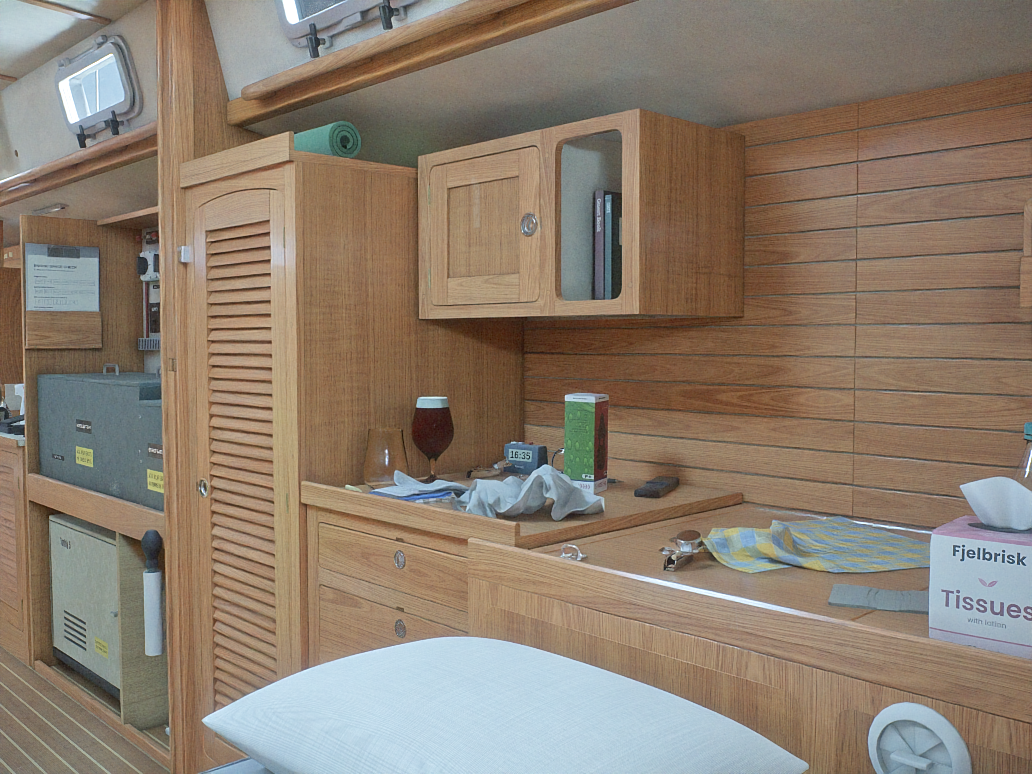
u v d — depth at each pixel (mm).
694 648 1104
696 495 1848
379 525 1727
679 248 1717
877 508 1690
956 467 1590
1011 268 1517
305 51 2014
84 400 2776
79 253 3125
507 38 1621
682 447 1987
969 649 884
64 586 2995
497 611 1342
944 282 1593
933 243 1604
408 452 2074
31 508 3071
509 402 2276
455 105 1970
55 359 3107
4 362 3873
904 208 1637
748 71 1627
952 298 1585
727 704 1074
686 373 1974
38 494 2992
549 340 2249
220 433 2129
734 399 1894
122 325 3254
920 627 1066
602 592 1202
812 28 1450
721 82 1686
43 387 3024
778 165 1806
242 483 2073
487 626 1358
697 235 1753
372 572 1747
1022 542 924
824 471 1761
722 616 1075
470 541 1379
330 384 1932
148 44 2463
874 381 1687
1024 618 924
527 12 1550
